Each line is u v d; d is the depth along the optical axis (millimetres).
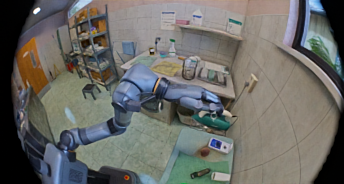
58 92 1619
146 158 1066
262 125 362
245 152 406
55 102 1335
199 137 544
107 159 924
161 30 1281
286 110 227
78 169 201
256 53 580
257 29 557
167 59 1262
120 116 247
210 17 984
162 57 1305
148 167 973
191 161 429
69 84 1965
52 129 820
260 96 457
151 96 231
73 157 206
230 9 837
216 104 226
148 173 910
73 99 1586
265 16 407
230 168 382
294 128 156
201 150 449
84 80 2185
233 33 877
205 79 955
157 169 969
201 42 1216
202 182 336
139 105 186
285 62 266
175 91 242
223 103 1055
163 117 1448
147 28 1317
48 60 1600
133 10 1178
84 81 2150
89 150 925
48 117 940
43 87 1270
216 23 1004
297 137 127
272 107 325
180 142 515
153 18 1197
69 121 1152
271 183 122
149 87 237
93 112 1470
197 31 1145
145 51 1576
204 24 1062
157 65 1103
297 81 187
